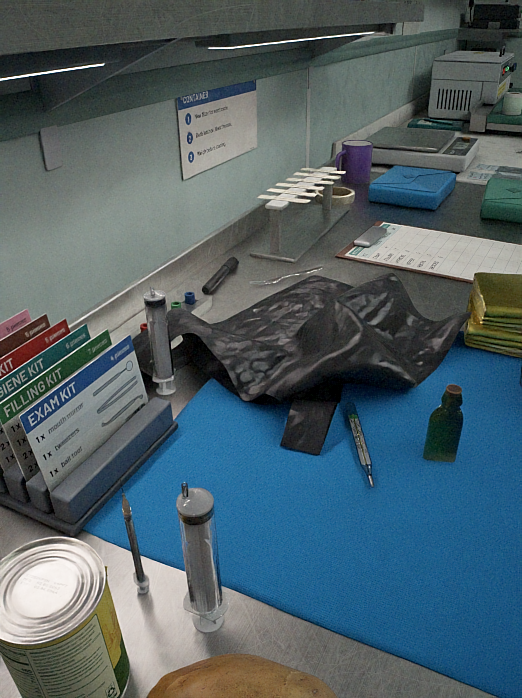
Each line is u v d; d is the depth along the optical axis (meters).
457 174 1.613
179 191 1.023
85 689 0.338
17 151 0.688
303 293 0.883
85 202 0.815
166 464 0.572
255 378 0.682
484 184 1.538
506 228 1.156
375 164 1.724
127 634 0.414
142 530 0.499
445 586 0.443
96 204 0.836
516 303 0.713
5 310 0.726
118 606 0.434
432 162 1.610
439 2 2.579
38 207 0.738
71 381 0.504
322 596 0.438
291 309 0.847
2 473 0.516
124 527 0.502
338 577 0.453
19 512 0.519
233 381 0.660
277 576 0.455
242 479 0.552
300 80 1.384
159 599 0.439
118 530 0.499
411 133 1.787
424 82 2.626
